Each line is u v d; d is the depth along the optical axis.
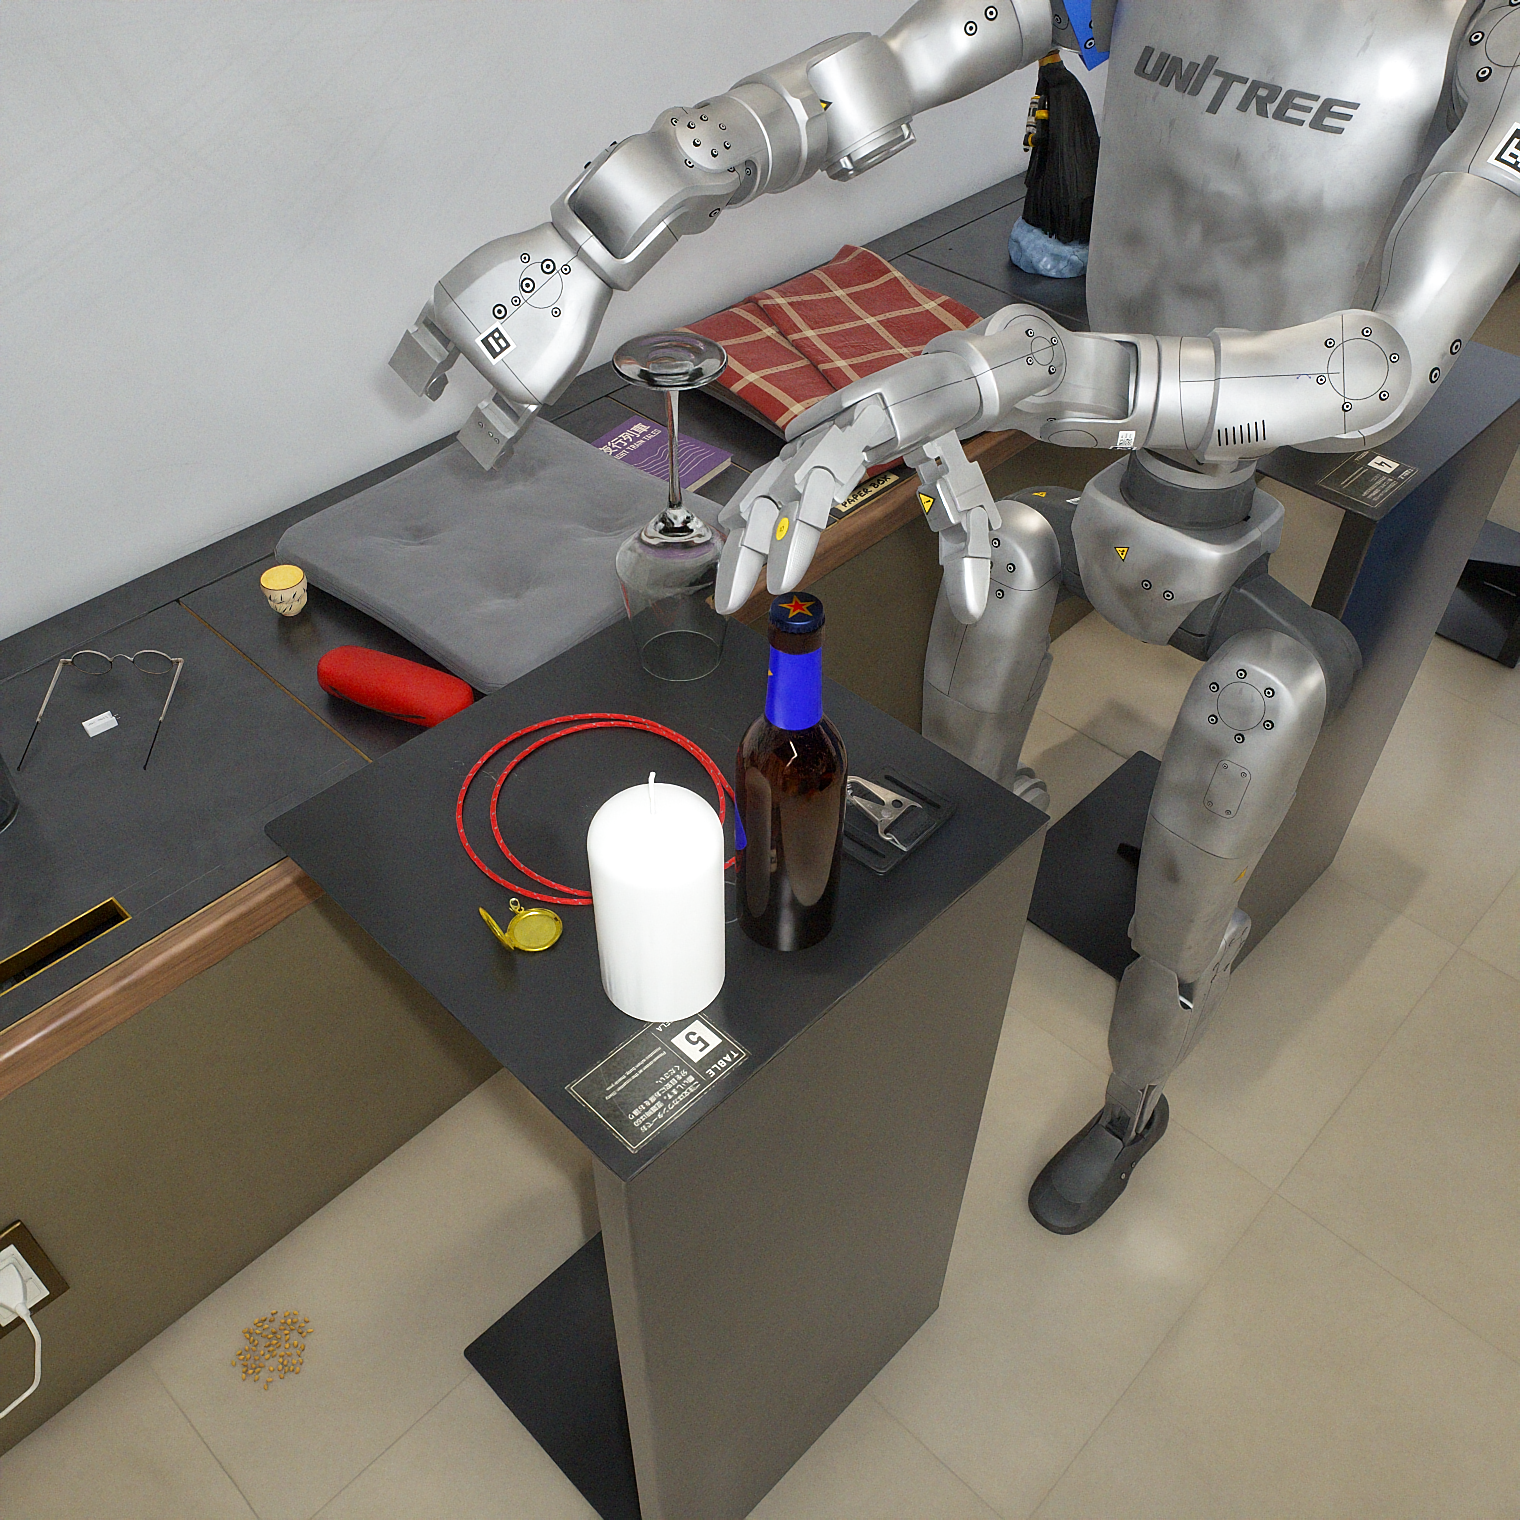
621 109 1.610
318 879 0.831
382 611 1.359
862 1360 1.239
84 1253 1.201
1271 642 0.991
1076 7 0.845
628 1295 0.790
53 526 1.354
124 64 1.195
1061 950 1.685
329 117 1.354
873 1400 1.297
